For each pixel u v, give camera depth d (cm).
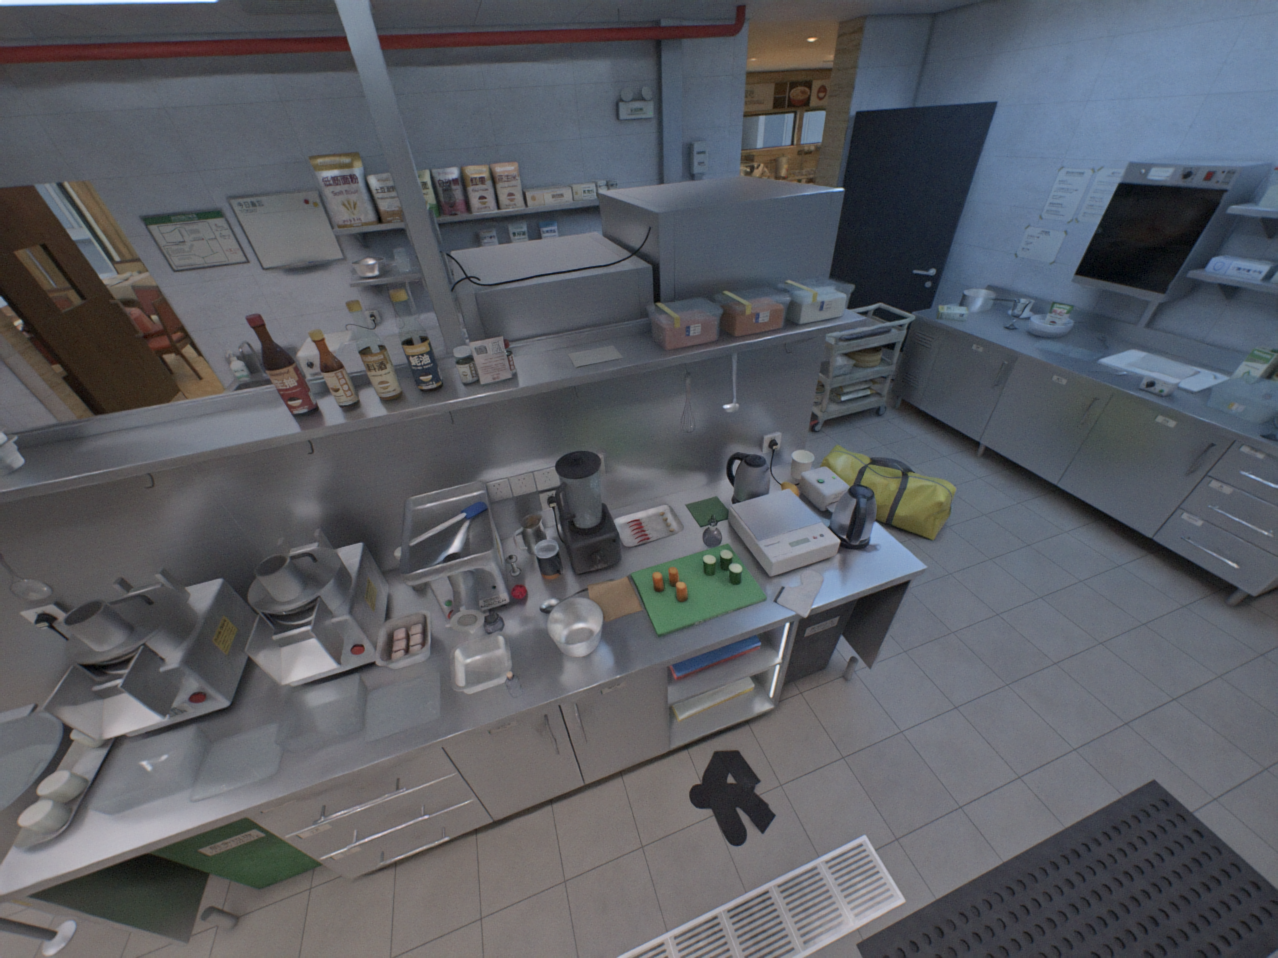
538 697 137.3
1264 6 225.3
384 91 108.4
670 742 189.4
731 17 321.8
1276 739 191.9
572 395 165.2
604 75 320.9
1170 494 248.5
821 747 200.1
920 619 246.4
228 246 307.5
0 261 314.1
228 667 141.7
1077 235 315.3
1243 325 256.0
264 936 163.1
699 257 154.9
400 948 158.5
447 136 312.2
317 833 139.4
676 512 198.0
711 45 330.9
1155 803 176.4
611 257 164.3
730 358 177.9
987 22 334.3
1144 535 282.5
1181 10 249.6
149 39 250.2
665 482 203.1
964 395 345.6
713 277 160.4
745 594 159.6
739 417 195.9
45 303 339.1
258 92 273.6
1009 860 166.7
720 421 193.8
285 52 238.7
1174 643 227.3
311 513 158.4
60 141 259.9
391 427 150.7
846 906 159.7
